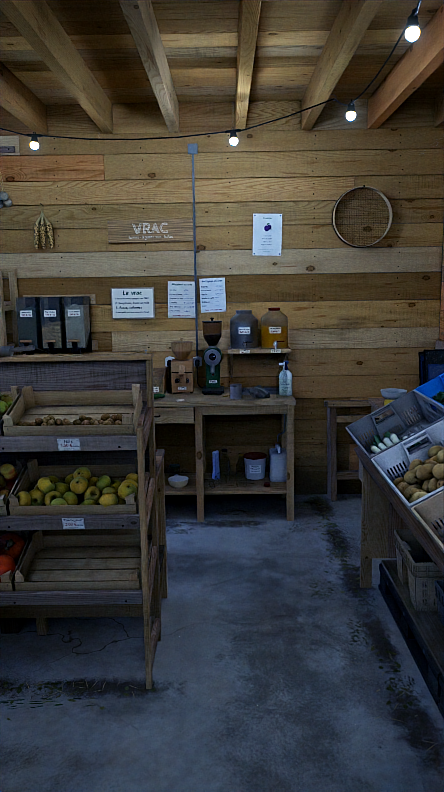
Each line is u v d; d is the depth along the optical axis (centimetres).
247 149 468.6
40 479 267.5
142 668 284.6
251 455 485.0
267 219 476.5
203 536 430.9
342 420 494.3
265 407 442.8
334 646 299.4
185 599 345.8
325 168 470.4
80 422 260.4
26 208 476.5
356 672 279.4
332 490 494.4
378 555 352.2
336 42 317.0
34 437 252.0
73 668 285.5
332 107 463.7
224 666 285.2
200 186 473.0
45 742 239.8
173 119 430.2
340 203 474.6
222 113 464.8
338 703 259.2
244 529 441.9
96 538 290.0
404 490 259.1
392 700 260.5
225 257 481.6
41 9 287.4
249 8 257.1
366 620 321.7
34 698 265.3
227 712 254.8
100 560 284.0
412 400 334.8
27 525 258.9
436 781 218.4
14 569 268.2
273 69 394.9
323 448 505.7
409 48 358.7
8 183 473.5
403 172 470.5
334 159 469.3
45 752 234.7
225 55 369.1
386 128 465.9
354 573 373.1
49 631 316.1
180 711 255.8
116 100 456.6
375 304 486.8
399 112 464.0
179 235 477.1
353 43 296.9
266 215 476.0
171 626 318.9
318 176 471.9
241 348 468.7
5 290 486.7
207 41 347.2
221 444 505.7
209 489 460.2
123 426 251.7
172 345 468.5
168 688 270.1
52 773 224.6
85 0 294.8
